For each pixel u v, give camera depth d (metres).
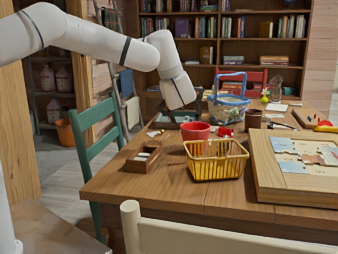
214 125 1.362
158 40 0.826
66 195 2.185
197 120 1.413
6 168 1.704
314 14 3.319
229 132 1.200
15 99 1.809
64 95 3.236
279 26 3.185
